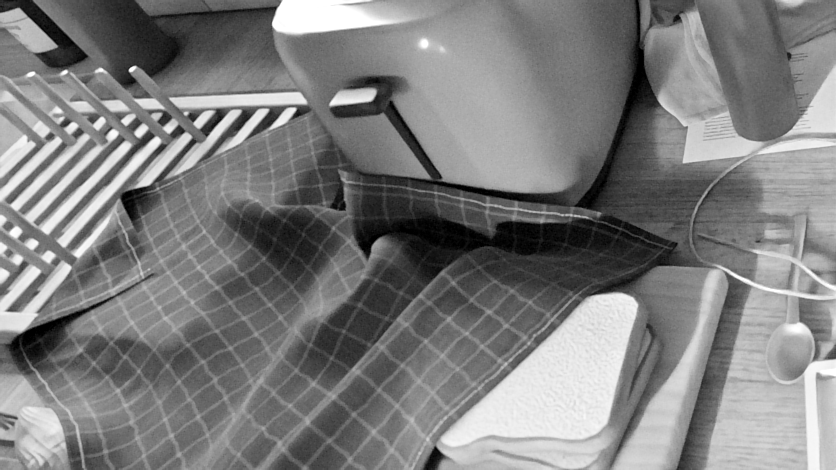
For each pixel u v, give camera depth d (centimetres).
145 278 61.8
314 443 46.4
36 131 83.4
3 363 61.2
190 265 62.0
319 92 51.3
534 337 48.1
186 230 65.0
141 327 57.6
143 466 51.2
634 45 70.1
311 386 50.0
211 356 56.1
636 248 56.3
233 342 57.2
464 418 45.3
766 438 46.4
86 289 61.0
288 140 71.2
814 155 61.6
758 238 56.8
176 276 61.4
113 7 82.4
